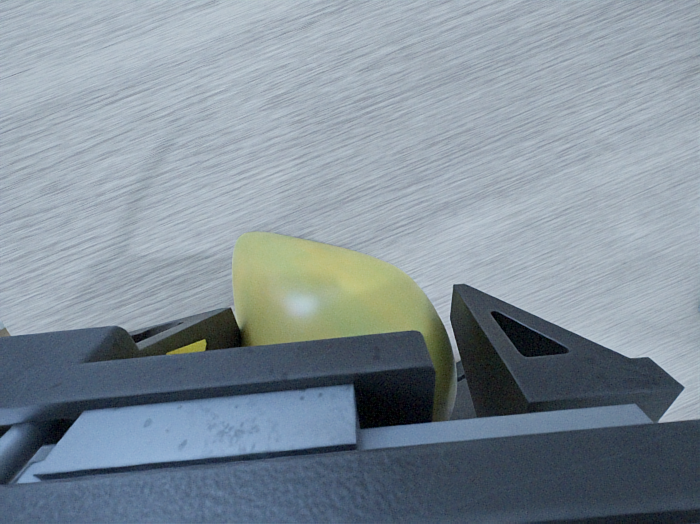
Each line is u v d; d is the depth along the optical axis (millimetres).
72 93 160
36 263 172
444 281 198
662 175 202
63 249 172
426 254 194
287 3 163
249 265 114
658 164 200
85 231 171
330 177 180
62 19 155
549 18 178
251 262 115
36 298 174
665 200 205
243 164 174
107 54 159
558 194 196
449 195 189
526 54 180
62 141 163
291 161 177
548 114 187
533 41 180
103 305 179
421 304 97
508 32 177
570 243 203
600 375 62
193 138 169
